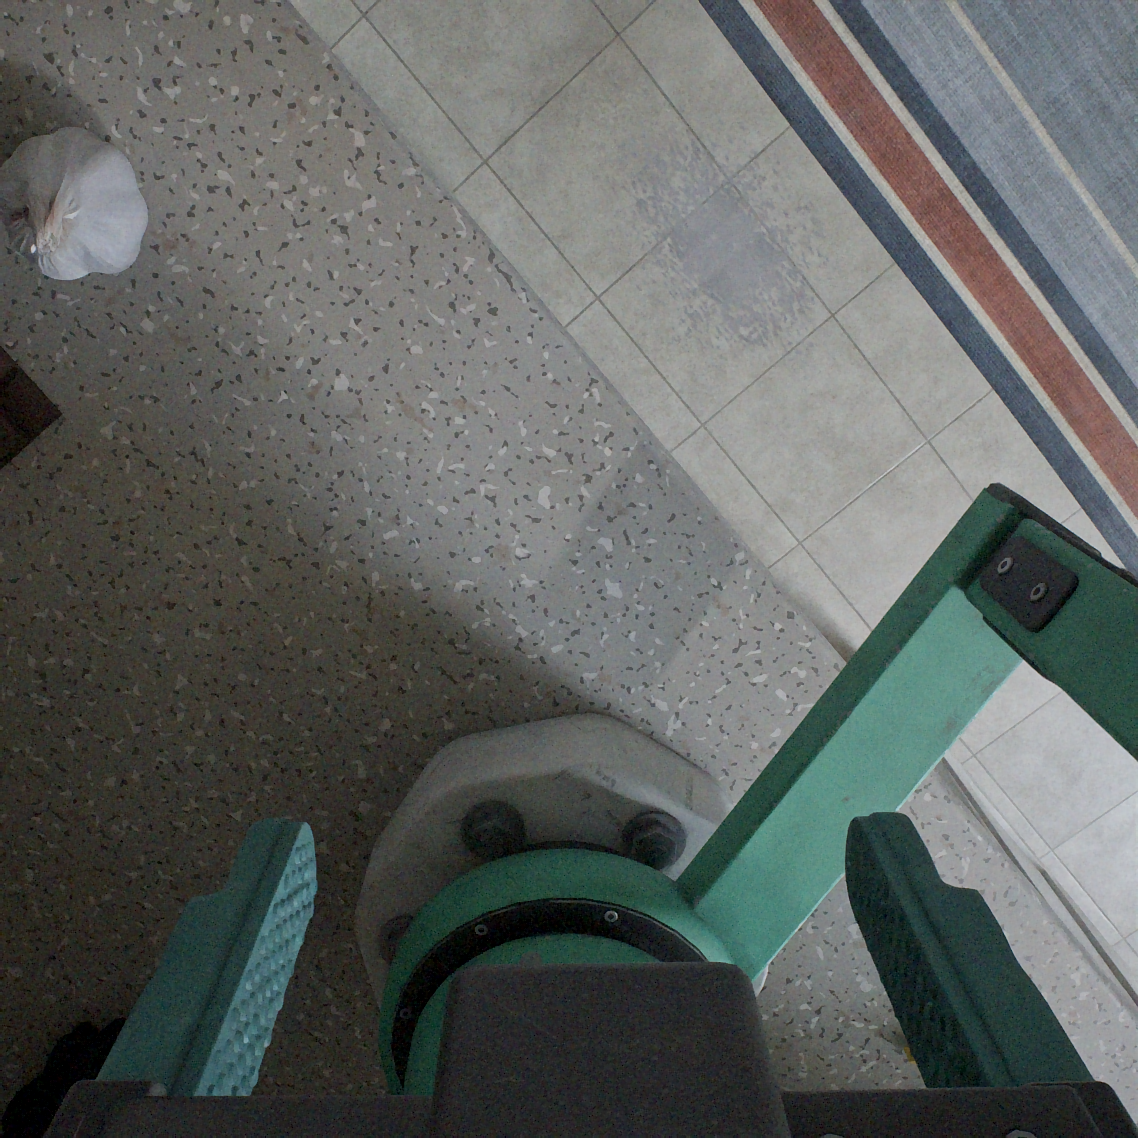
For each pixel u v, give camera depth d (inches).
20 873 19.21
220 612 17.66
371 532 17.24
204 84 15.15
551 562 17.42
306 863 8.02
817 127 48.13
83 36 14.94
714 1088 3.75
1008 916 19.64
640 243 49.80
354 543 17.30
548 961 14.13
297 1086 20.76
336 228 15.78
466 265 15.96
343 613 17.68
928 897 6.98
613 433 16.77
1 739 18.36
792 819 14.92
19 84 15.12
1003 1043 5.75
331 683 18.07
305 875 7.94
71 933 19.62
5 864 19.15
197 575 17.45
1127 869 60.66
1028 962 19.96
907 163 48.64
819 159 48.61
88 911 19.47
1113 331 51.04
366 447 16.81
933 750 14.60
